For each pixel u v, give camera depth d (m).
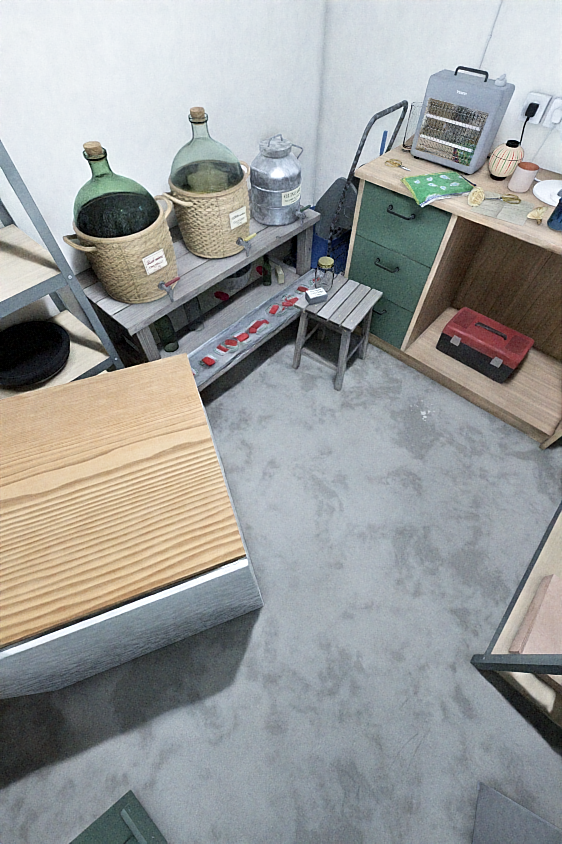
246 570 0.781
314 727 1.189
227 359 1.698
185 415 0.935
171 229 1.738
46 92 1.153
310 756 1.149
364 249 1.756
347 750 1.157
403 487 1.660
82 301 1.221
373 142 1.935
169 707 1.217
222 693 1.238
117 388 0.984
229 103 1.619
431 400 1.939
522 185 1.381
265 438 1.805
